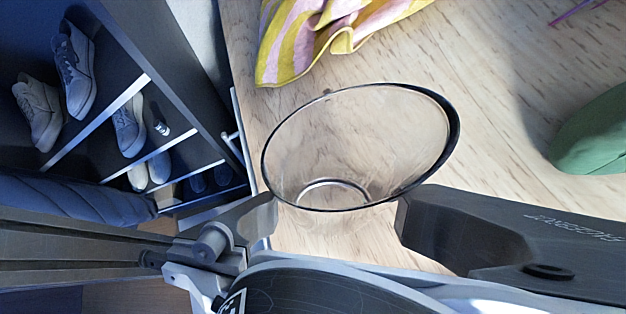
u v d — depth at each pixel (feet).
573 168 0.475
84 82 1.572
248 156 1.004
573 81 0.521
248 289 0.183
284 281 0.166
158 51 1.340
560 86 0.527
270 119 0.887
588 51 0.523
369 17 0.714
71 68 1.586
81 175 2.819
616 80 0.501
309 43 0.841
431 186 0.331
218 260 0.301
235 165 2.412
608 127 0.424
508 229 0.228
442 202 0.289
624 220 0.467
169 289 4.185
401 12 0.674
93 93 1.590
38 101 1.916
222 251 0.315
